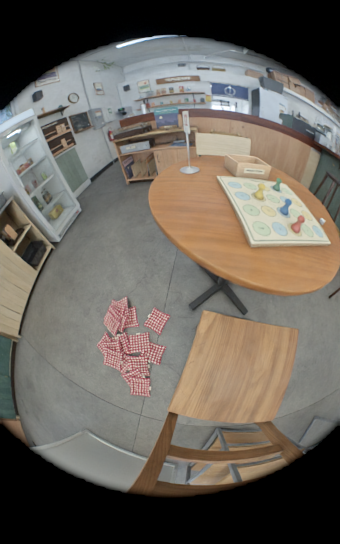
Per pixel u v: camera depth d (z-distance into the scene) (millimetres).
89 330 895
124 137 1307
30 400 442
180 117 1114
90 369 738
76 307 1001
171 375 705
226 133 1179
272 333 379
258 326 403
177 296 970
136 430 480
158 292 1001
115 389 663
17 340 807
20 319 882
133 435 451
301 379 483
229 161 370
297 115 959
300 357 582
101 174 2536
